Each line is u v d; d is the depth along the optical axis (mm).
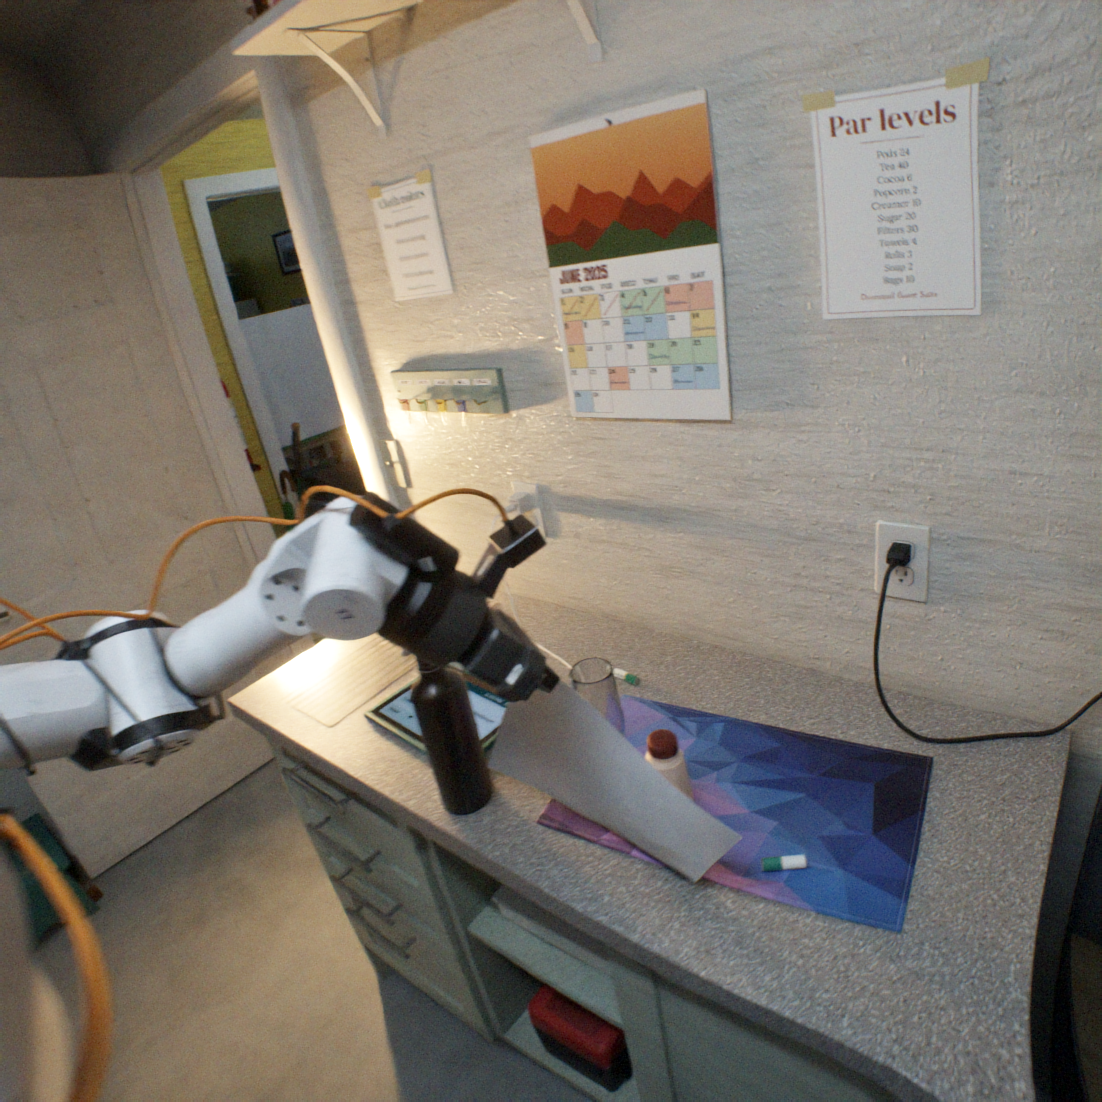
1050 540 819
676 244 959
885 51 710
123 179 1932
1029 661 894
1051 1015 1096
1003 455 817
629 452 1171
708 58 833
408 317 1379
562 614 1383
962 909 677
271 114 1358
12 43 1837
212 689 636
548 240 1088
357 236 1374
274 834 2223
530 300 1170
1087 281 684
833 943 680
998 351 774
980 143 693
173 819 2306
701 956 698
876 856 763
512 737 815
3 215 1703
